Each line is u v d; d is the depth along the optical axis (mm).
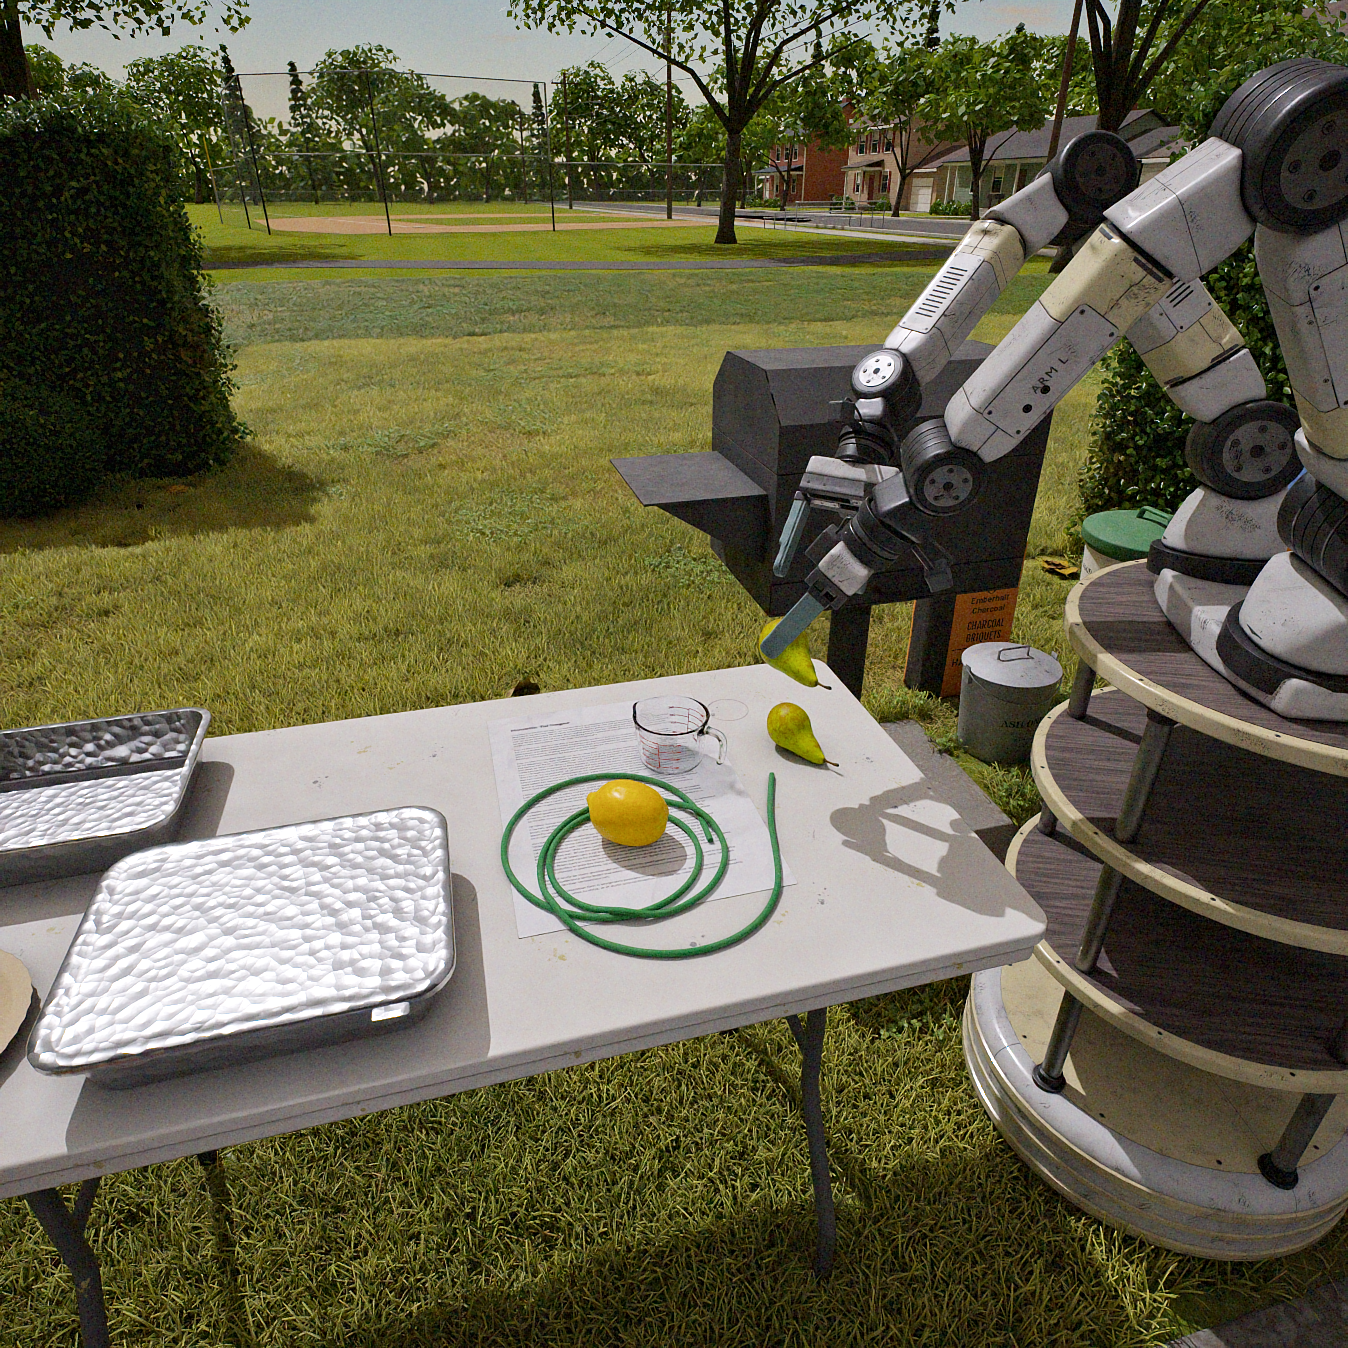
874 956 842
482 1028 771
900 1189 1382
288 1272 1274
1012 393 771
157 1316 1206
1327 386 743
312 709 2632
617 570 3601
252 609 3210
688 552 3733
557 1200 1332
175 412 4625
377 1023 749
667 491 1646
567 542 3854
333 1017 704
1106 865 1119
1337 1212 1229
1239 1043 1100
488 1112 1481
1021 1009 1439
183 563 3702
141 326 4412
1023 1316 1183
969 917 887
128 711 2645
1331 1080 1056
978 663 2348
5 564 3621
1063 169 1040
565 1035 764
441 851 876
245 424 5221
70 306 4297
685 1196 1355
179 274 4319
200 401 4603
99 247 4217
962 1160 1381
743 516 1650
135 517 4119
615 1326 1206
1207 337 1079
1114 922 1283
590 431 5654
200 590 3403
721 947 849
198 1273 1277
